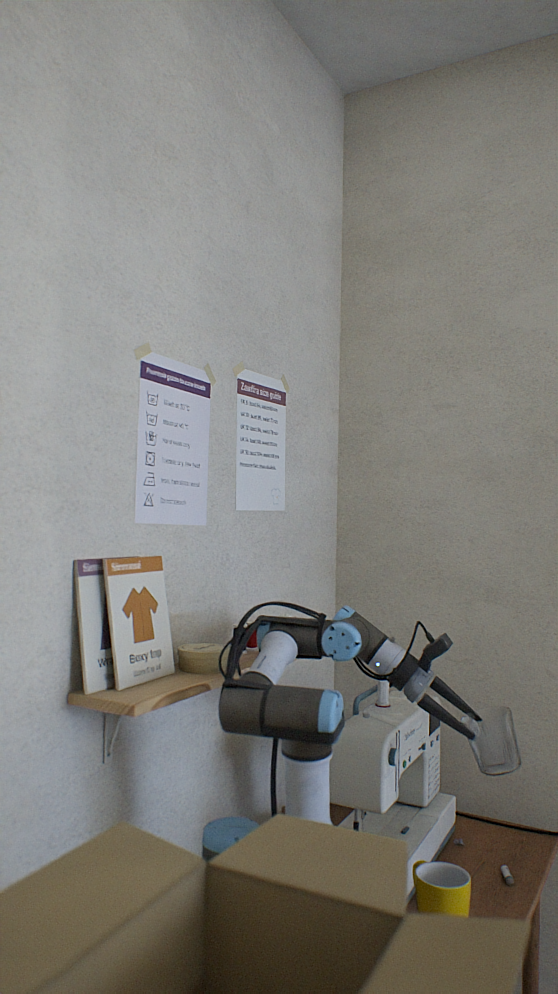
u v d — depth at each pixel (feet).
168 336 4.275
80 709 3.660
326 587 6.171
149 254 4.122
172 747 4.320
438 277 5.985
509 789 5.562
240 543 4.975
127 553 3.966
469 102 5.913
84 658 3.556
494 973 1.870
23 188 3.336
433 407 5.965
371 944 2.306
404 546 6.042
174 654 4.334
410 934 2.123
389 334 6.176
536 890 4.473
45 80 3.449
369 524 6.201
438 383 5.952
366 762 4.264
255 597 5.150
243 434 5.001
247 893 2.505
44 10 3.443
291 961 2.425
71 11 3.594
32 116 3.381
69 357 3.589
